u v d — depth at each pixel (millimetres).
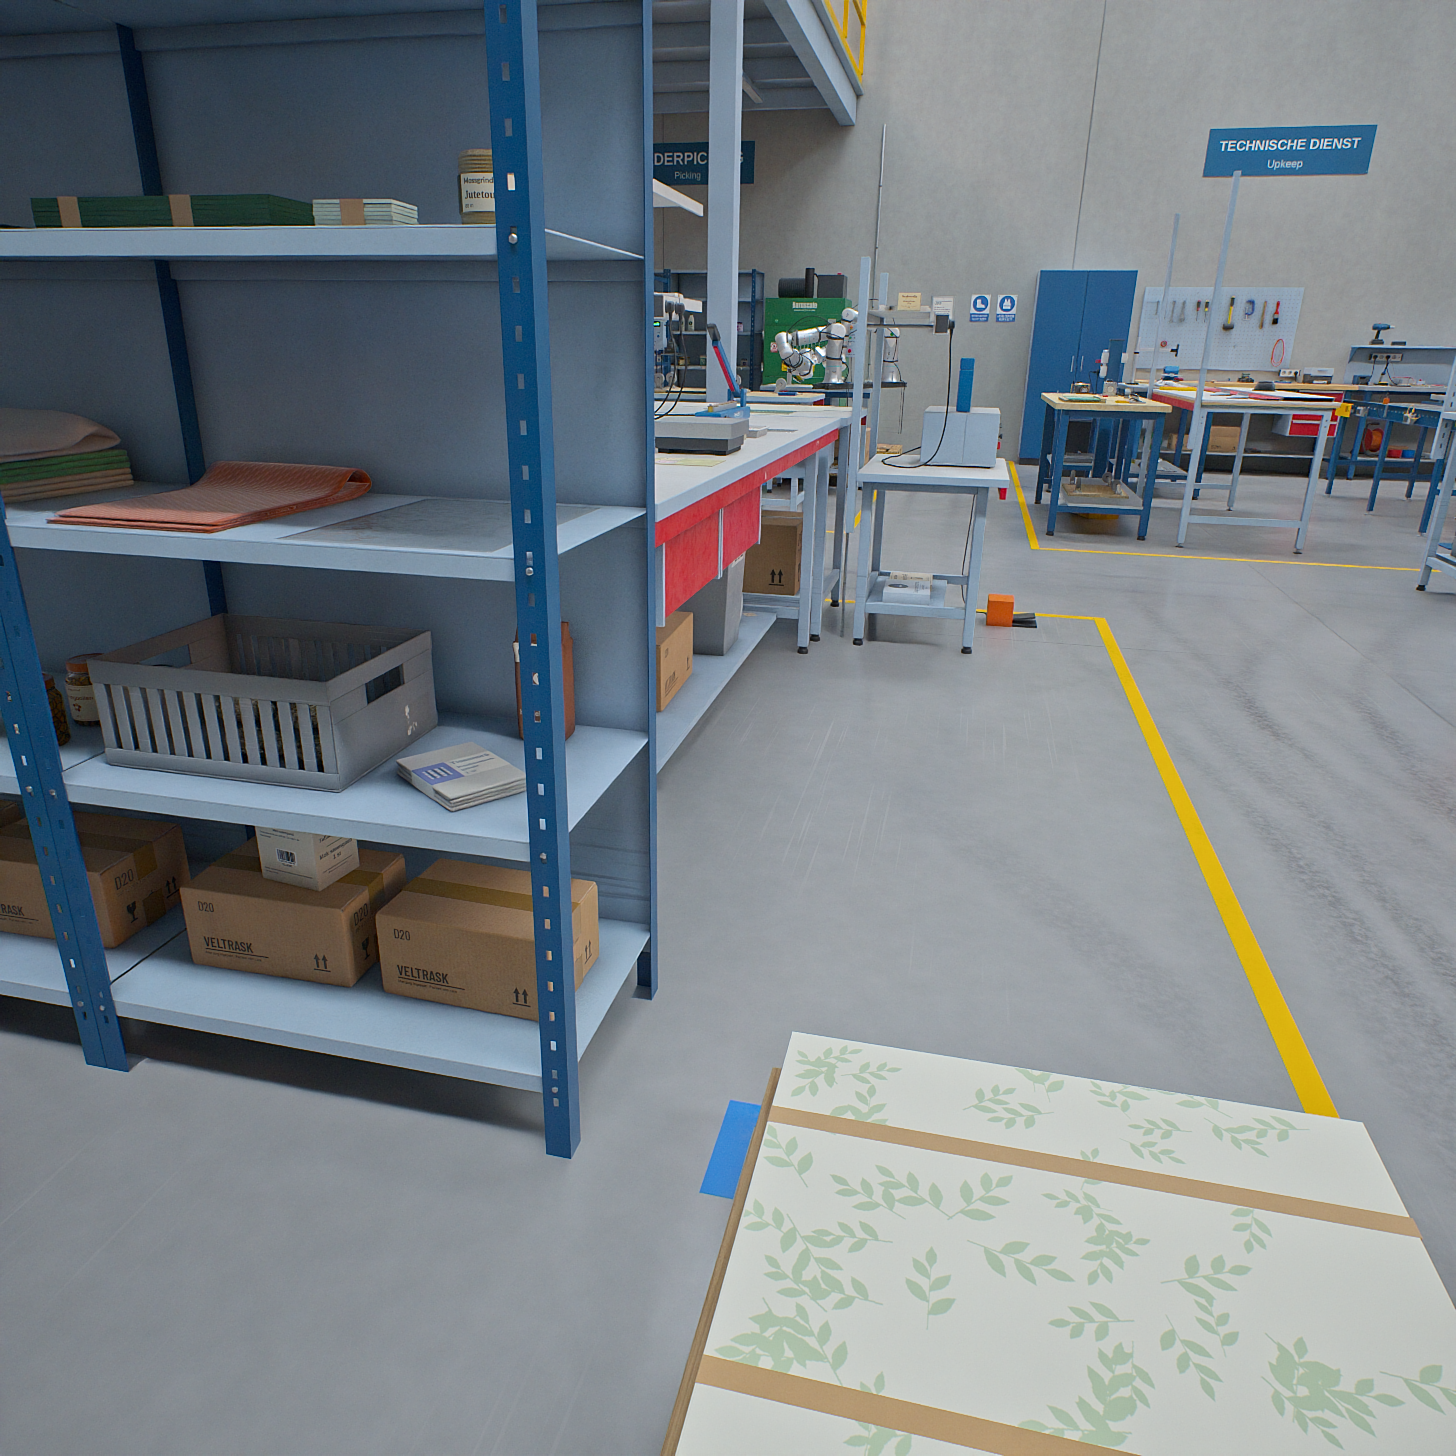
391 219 1235
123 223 1330
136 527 1364
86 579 1923
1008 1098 1342
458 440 1660
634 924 1890
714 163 6075
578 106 1451
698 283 11732
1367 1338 1021
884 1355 995
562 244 1277
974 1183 1203
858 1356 994
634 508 1615
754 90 9672
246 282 1653
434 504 1620
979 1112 1316
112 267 1686
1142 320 10830
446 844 1393
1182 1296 1063
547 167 1488
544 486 1194
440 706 1837
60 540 1372
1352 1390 969
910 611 4132
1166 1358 997
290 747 1488
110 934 1775
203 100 1571
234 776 1529
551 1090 1493
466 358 1612
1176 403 6992
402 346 1629
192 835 2074
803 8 7590
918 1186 1198
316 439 1718
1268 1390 968
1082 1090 1359
